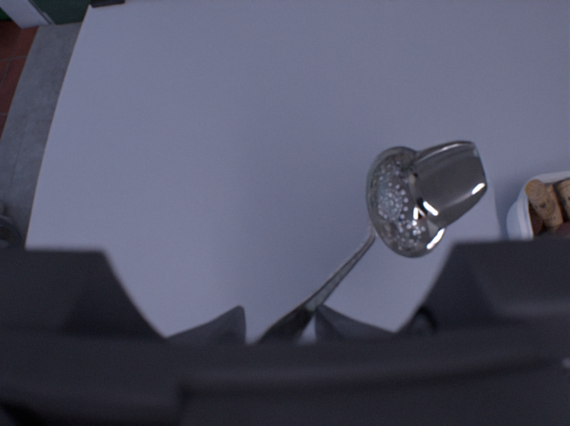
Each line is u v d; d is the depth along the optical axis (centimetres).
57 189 49.5
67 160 50.4
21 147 149.7
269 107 48.8
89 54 54.7
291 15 52.1
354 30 50.4
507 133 44.6
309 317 14.7
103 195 48.4
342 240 43.8
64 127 51.9
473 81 46.8
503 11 49.1
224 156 47.8
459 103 46.3
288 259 43.9
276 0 53.1
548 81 45.7
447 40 48.7
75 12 155.5
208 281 44.2
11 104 156.6
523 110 45.1
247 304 43.1
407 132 46.1
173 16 54.5
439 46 48.6
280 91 49.2
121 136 50.3
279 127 48.0
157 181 48.0
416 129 46.0
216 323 10.7
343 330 9.6
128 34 54.7
